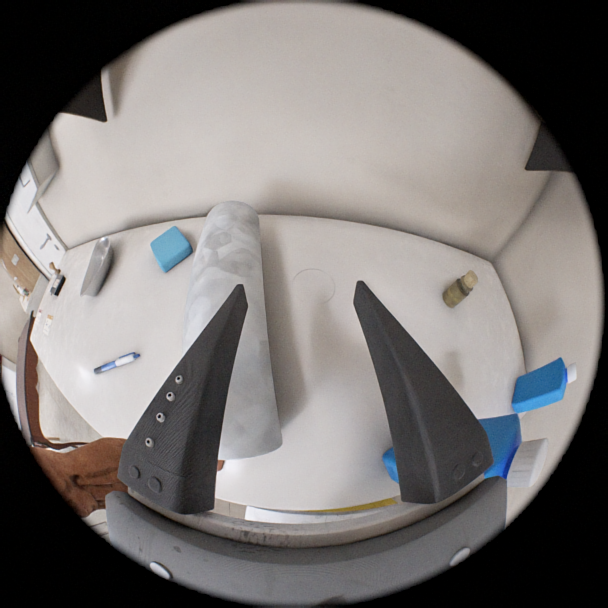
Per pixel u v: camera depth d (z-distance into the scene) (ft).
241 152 0.739
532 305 0.612
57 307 0.634
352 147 0.692
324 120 0.575
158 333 0.673
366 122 0.549
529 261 0.622
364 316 0.274
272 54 0.230
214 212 0.677
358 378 0.637
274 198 1.021
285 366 0.652
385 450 0.490
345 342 0.706
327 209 1.074
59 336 0.526
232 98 0.443
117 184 0.696
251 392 0.387
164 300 0.755
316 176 0.876
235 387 0.371
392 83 0.305
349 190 0.934
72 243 1.020
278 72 0.334
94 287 0.689
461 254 1.069
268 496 0.394
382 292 0.830
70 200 0.540
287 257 0.903
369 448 0.500
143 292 0.770
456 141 0.450
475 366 0.639
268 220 1.048
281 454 0.490
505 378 0.575
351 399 0.598
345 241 0.985
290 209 1.092
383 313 0.234
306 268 0.874
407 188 0.840
